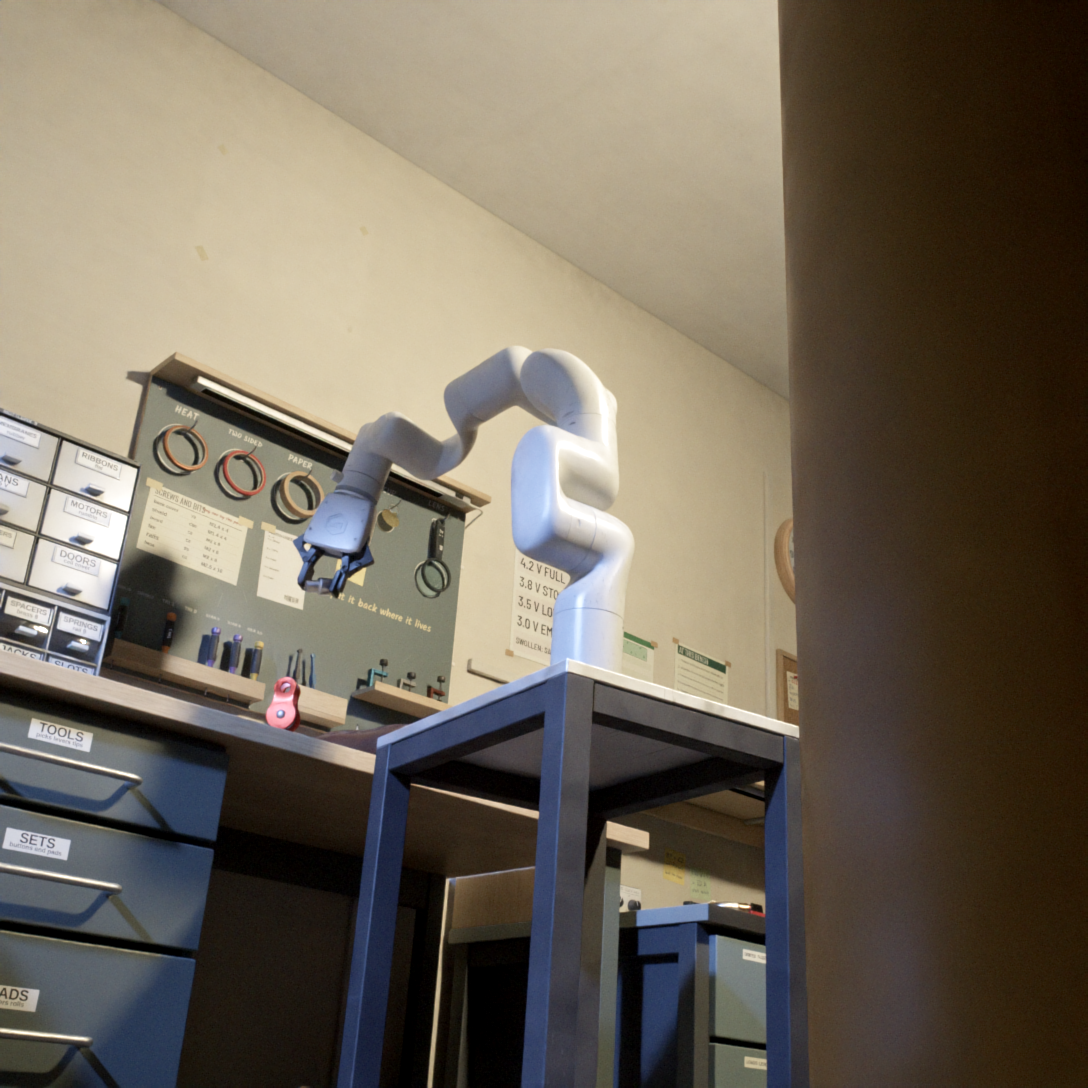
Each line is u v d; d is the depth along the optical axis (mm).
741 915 2224
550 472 1742
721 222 3328
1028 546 204
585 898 1835
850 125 257
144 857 1668
